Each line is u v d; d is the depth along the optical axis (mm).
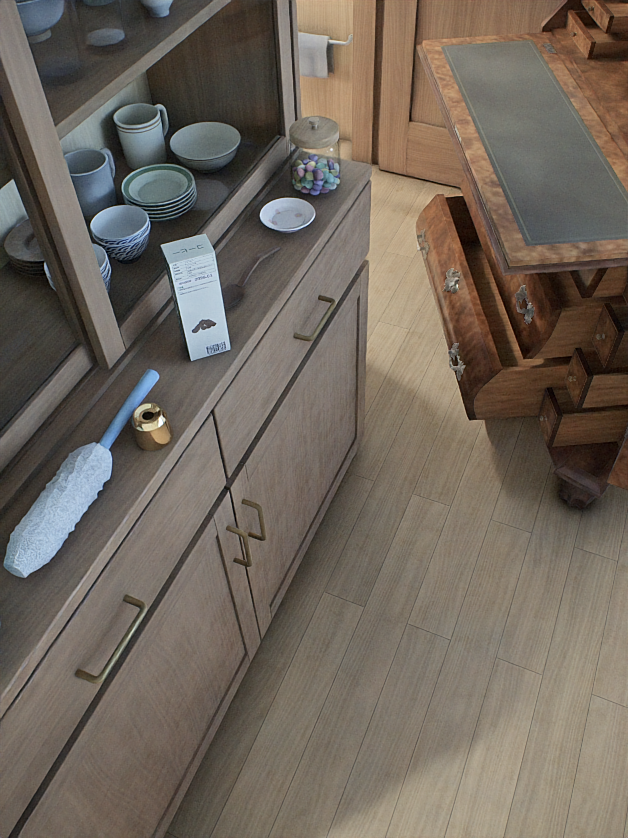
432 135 2824
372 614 1791
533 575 1843
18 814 875
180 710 1316
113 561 911
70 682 899
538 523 1939
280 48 1247
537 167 1638
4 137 796
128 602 963
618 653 1708
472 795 1527
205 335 1057
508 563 1867
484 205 1574
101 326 1002
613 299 1925
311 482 1691
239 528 1306
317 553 1904
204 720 1464
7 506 920
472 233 2435
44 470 963
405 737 1605
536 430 2140
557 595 1806
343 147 3172
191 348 1064
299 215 1296
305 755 1588
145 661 1108
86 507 910
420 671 1697
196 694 1372
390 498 2005
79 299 957
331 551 1906
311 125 1276
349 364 1699
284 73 1287
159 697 1204
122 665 1024
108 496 933
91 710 984
